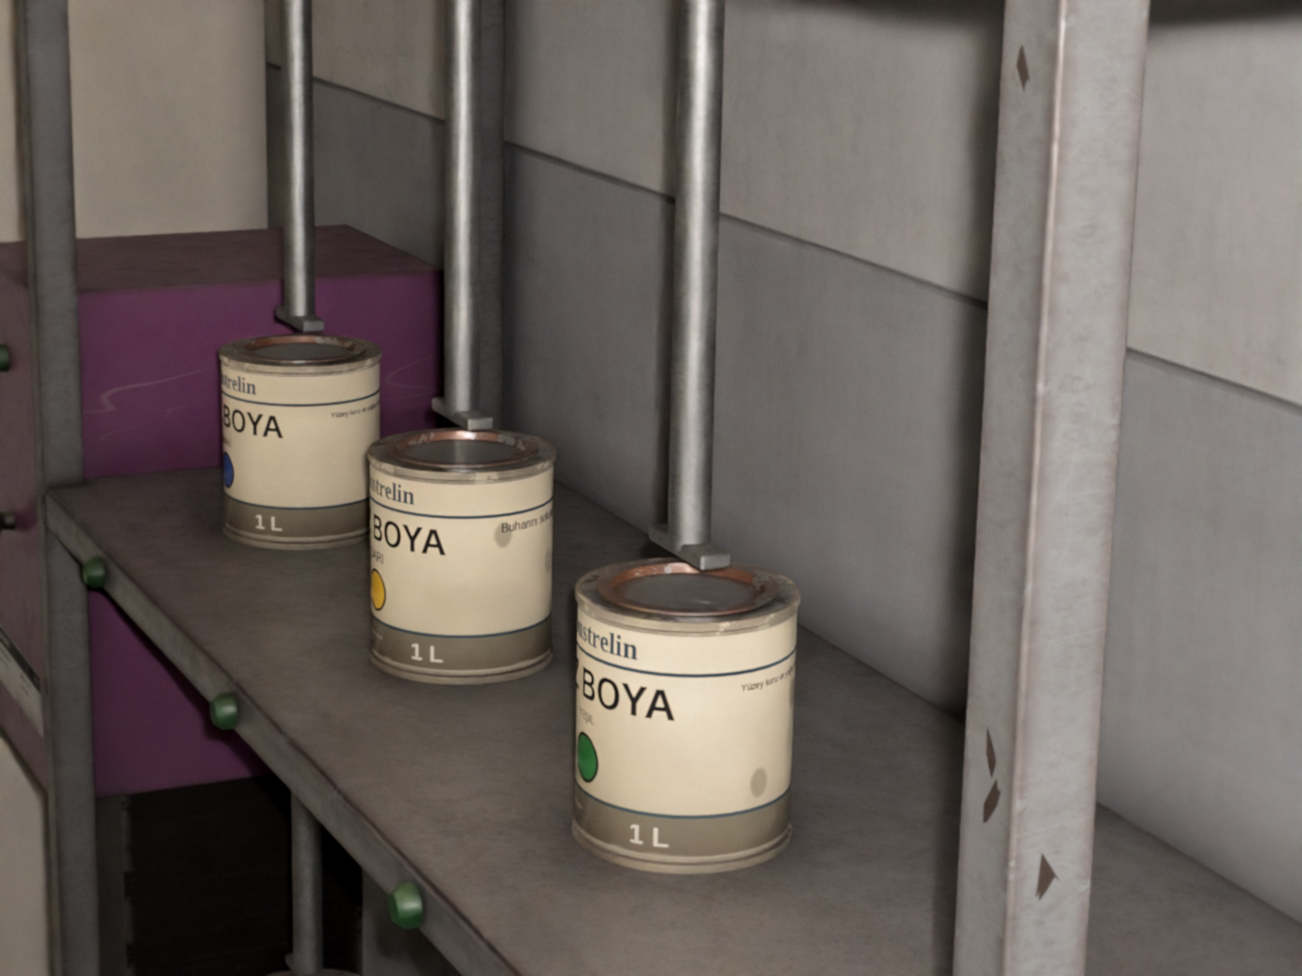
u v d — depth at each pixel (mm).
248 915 2204
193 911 2182
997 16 1439
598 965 1193
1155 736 1368
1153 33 1315
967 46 1468
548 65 1987
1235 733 1307
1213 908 1268
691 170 1253
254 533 1824
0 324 2096
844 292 1616
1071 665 794
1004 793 802
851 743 1475
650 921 1240
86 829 2040
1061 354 766
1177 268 1315
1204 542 1315
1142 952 1219
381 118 2324
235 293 2040
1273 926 1250
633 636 1273
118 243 2191
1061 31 741
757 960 1202
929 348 1533
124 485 1972
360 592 1727
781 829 1323
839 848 1329
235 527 1836
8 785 2670
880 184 1566
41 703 2086
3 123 2512
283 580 1749
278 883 2209
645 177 1854
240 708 1545
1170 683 1352
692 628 1263
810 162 1640
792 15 1643
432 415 2134
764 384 1721
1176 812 1357
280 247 2188
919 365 1545
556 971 1186
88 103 2541
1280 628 1268
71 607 1992
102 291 1996
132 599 1753
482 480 1529
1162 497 1343
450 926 1256
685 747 1280
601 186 1922
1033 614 784
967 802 822
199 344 2038
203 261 2119
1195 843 1345
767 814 1309
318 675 1567
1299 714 1261
